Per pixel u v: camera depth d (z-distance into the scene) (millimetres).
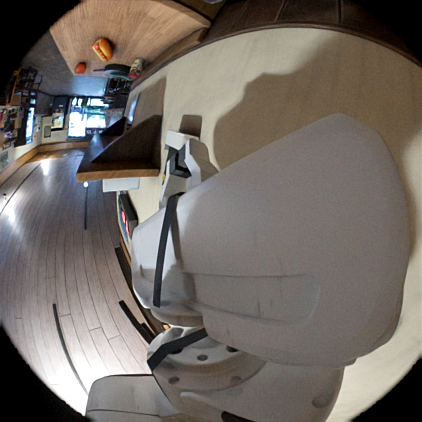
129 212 558
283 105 124
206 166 82
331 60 64
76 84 1447
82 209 1499
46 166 1799
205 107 203
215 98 186
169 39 191
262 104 140
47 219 960
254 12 78
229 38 135
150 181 391
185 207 63
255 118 151
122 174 260
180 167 101
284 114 126
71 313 473
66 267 759
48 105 1408
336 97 81
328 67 71
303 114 112
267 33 93
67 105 2409
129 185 319
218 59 164
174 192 109
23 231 527
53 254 737
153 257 88
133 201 575
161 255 65
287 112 123
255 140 157
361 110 68
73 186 1798
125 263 1218
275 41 94
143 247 106
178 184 110
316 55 72
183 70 232
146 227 102
